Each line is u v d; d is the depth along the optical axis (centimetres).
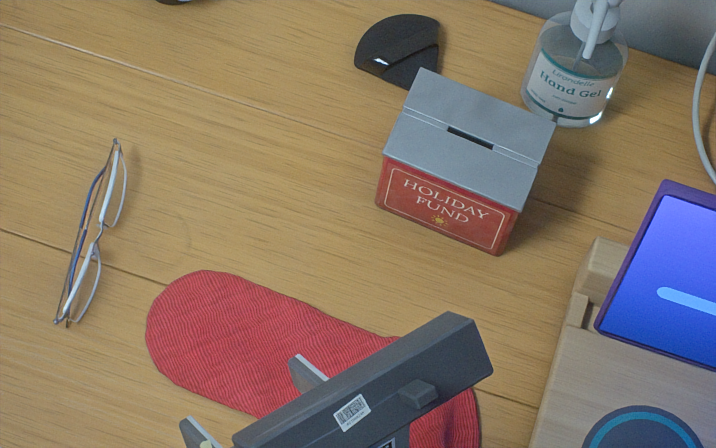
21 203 120.4
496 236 118.8
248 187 122.5
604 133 126.8
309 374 98.8
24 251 119.0
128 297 118.3
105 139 123.0
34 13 126.5
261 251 120.6
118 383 115.8
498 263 121.9
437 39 126.5
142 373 116.3
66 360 116.1
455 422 116.3
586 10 115.4
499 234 118.3
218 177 122.6
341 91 126.2
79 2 127.2
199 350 116.8
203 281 118.8
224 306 118.3
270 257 120.5
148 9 127.5
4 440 113.5
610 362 117.5
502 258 122.0
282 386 116.3
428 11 129.6
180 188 122.0
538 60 121.0
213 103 124.9
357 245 121.4
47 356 116.1
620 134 126.9
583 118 124.8
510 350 119.3
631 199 124.8
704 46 130.6
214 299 118.4
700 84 123.9
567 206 124.1
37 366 115.8
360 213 122.4
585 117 124.7
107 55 125.7
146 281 119.0
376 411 78.1
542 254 122.4
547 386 116.7
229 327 117.8
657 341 118.0
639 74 129.1
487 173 114.8
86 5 127.2
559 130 126.5
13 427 113.9
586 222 123.8
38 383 115.3
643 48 133.6
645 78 129.0
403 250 121.6
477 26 129.5
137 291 118.6
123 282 118.7
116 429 114.5
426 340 79.3
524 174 115.0
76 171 121.8
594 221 123.8
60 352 116.3
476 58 128.3
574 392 116.4
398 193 119.1
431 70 126.0
